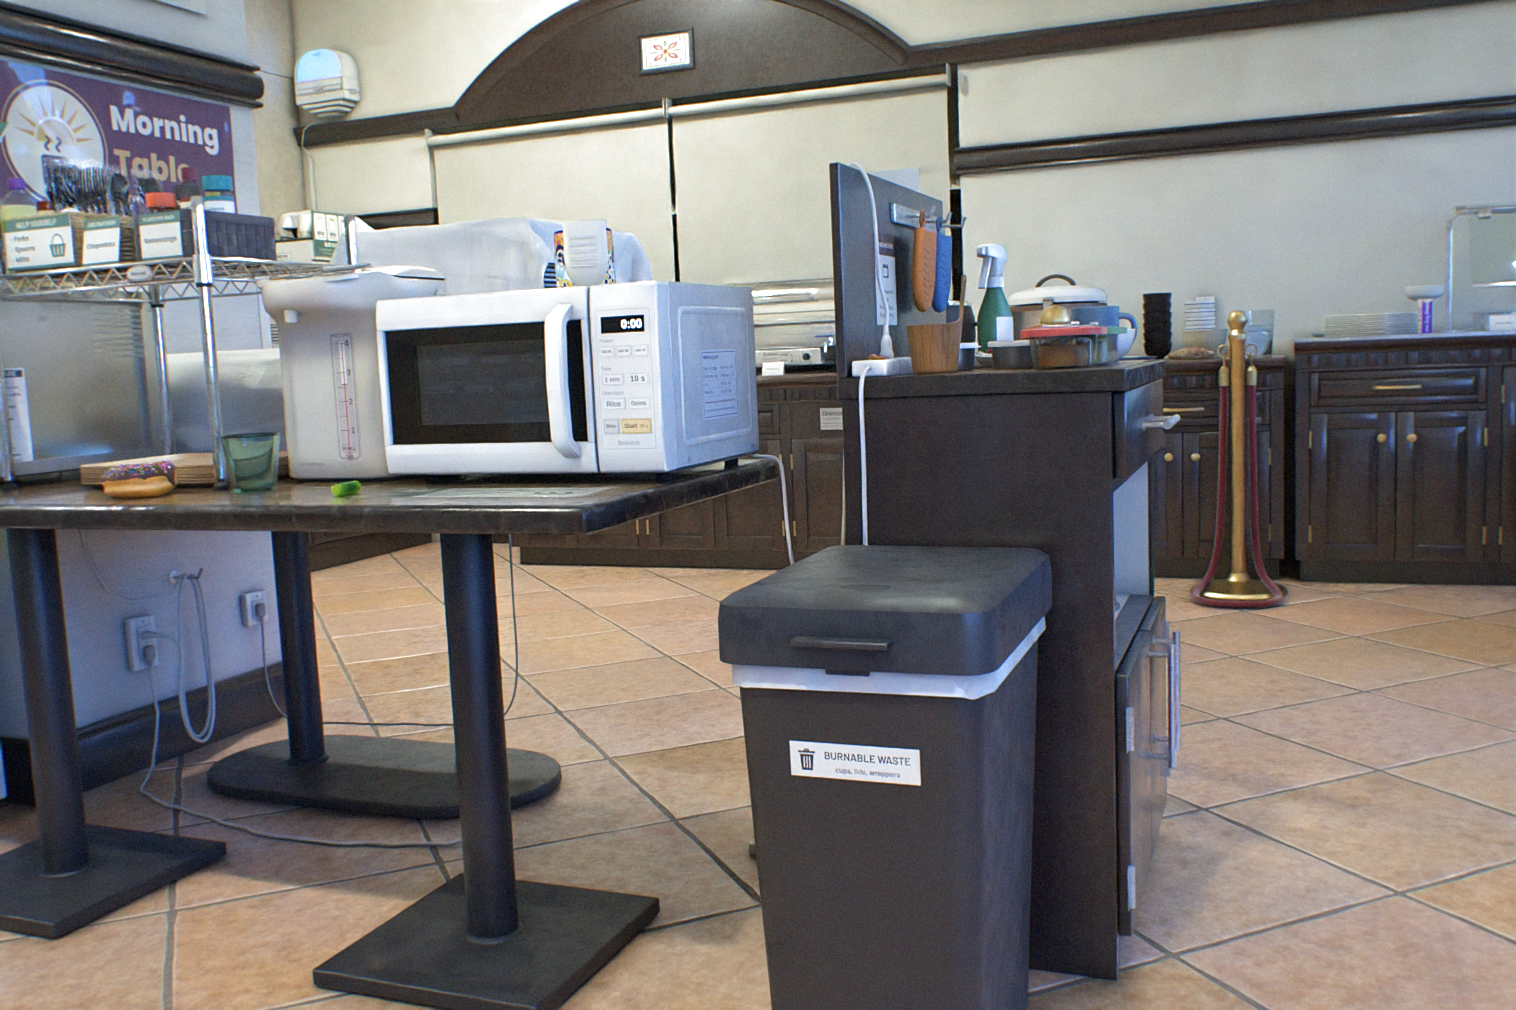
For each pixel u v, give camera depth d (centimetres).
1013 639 148.2
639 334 176.2
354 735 313.9
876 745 145.0
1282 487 465.9
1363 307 507.6
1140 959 189.6
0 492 214.6
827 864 149.5
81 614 290.2
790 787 149.7
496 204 642.0
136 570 304.3
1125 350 209.6
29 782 279.9
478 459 188.1
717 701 342.3
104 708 295.8
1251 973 183.7
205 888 231.1
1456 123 487.0
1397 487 450.2
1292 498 525.3
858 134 571.5
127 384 243.2
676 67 596.4
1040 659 182.2
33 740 229.3
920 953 147.0
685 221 606.2
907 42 560.6
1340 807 246.1
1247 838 233.2
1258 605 425.8
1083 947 184.8
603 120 611.2
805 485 532.6
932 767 143.0
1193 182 525.1
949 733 141.7
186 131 317.4
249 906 222.5
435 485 191.8
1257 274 520.3
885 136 567.2
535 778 275.6
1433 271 497.2
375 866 238.3
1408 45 491.2
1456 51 485.6
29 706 228.7
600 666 387.3
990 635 138.7
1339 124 500.9
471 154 643.9
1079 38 530.5
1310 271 513.1
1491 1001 172.7
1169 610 430.5
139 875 230.3
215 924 215.6
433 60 647.6
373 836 253.8
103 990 193.5
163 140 310.5
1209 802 252.1
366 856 243.4
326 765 290.8
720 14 586.9
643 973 192.3
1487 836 228.6
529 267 238.8
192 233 199.6
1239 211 520.0
